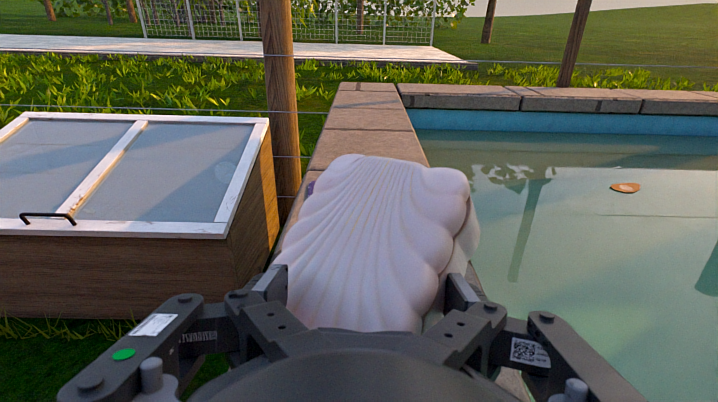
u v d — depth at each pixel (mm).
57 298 1056
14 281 1027
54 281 1027
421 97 1153
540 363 127
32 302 1062
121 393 85
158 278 1023
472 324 111
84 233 939
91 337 1033
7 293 1047
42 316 1087
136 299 1058
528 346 127
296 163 1514
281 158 1474
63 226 940
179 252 983
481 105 1165
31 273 1014
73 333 1044
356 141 685
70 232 936
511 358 130
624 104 1164
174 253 984
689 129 1217
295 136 1465
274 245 1469
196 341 128
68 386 83
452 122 1205
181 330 115
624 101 1159
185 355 128
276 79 1336
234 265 1025
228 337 132
